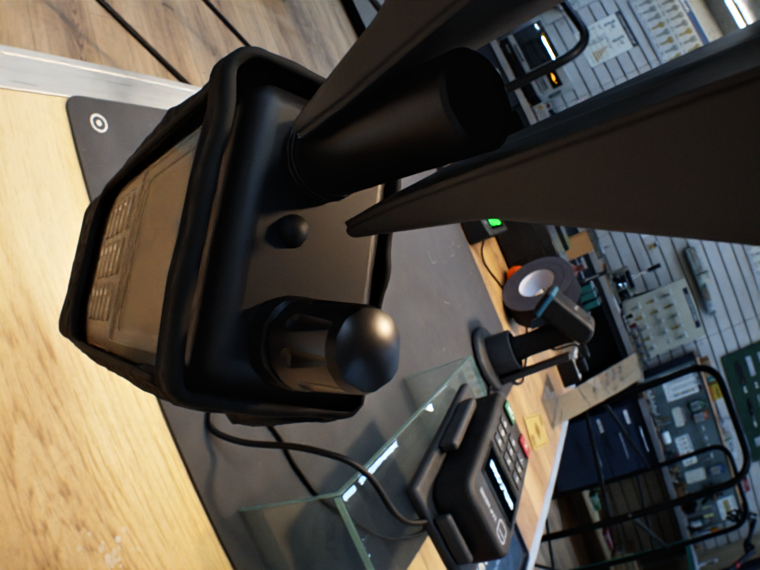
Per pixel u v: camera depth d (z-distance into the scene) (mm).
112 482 256
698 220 53
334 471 417
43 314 265
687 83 54
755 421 3331
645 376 3581
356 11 4022
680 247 3583
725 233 51
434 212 77
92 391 272
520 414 903
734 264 3418
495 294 1071
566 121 75
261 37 2588
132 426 284
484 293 995
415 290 718
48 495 222
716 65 57
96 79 371
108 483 254
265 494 343
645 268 3695
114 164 353
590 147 58
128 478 266
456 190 73
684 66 72
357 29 4025
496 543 328
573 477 3400
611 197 59
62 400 253
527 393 992
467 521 331
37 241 280
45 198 295
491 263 1144
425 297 738
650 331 3480
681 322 3388
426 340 681
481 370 797
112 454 264
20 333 248
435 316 741
